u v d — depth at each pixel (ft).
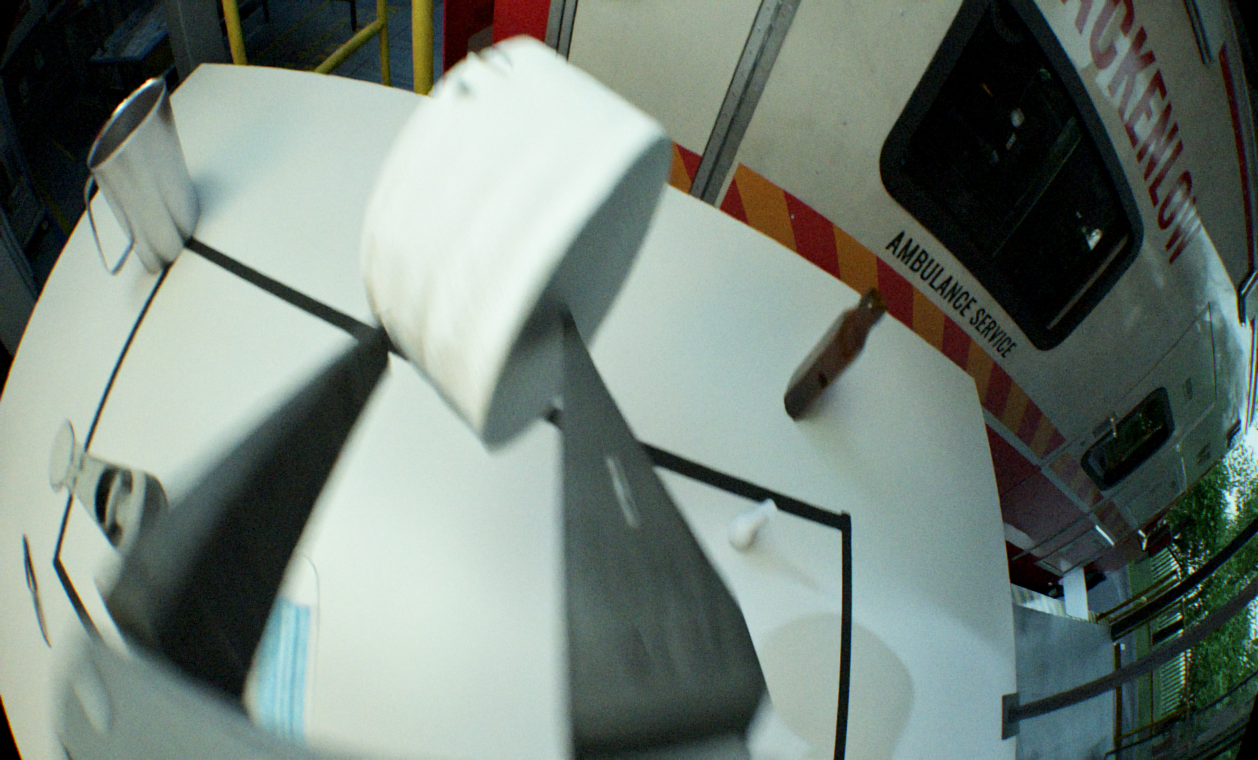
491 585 1.028
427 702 0.847
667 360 1.504
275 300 1.129
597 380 0.326
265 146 1.382
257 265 1.151
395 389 1.163
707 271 1.768
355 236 1.338
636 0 2.104
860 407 1.720
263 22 6.237
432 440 1.139
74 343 0.611
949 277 2.672
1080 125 1.431
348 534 0.948
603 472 0.230
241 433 0.217
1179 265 1.213
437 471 1.107
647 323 1.549
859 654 1.217
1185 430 1.952
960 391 2.114
